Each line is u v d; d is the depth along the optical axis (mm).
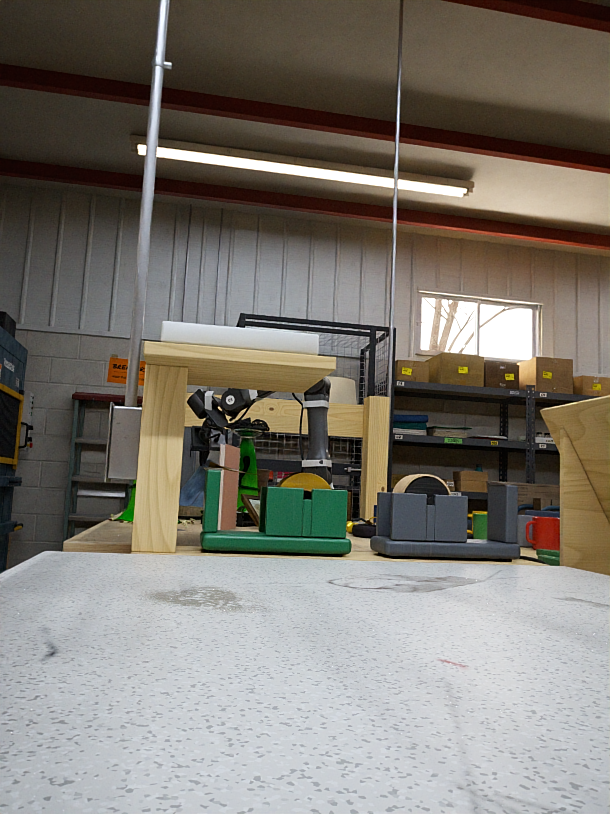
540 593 698
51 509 5114
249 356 903
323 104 4021
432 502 1015
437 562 982
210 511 960
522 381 5742
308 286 5690
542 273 6128
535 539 1841
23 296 5241
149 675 334
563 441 1122
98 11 3305
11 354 4599
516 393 5417
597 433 1049
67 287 5327
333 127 4031
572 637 478
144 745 245
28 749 235
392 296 2917
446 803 210
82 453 5201
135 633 425
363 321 5756
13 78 3764
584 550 1107
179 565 790
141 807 198
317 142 4467
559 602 641
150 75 3812
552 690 341
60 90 3774
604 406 1005
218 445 1868
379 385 5137
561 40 3353
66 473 5164
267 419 2809
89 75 3838
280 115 4037
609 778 234
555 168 4656
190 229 5565
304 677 344
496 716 296
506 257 6078
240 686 323
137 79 3856
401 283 5860
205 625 460
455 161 4630
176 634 428
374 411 2806
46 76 3800
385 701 311
